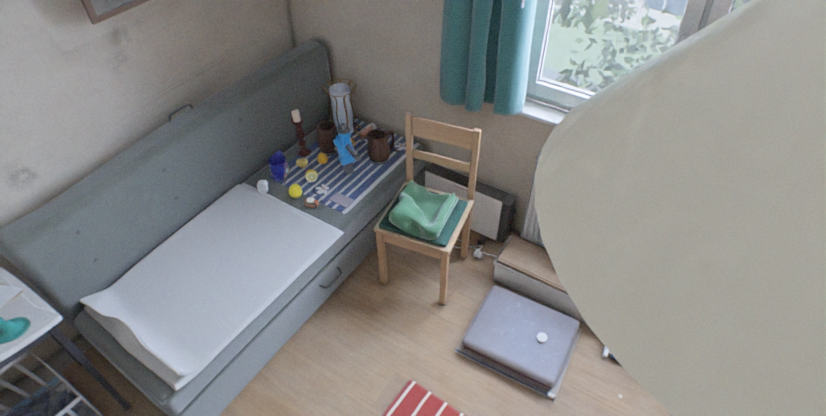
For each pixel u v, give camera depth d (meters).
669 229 0.195
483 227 2.937
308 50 2.854
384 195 2.729
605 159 0.234
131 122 2.343
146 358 1.927
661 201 0.200
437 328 2.569
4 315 1.689
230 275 2.248
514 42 2.139
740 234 0.175
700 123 0.199
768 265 0.167
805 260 0.160
